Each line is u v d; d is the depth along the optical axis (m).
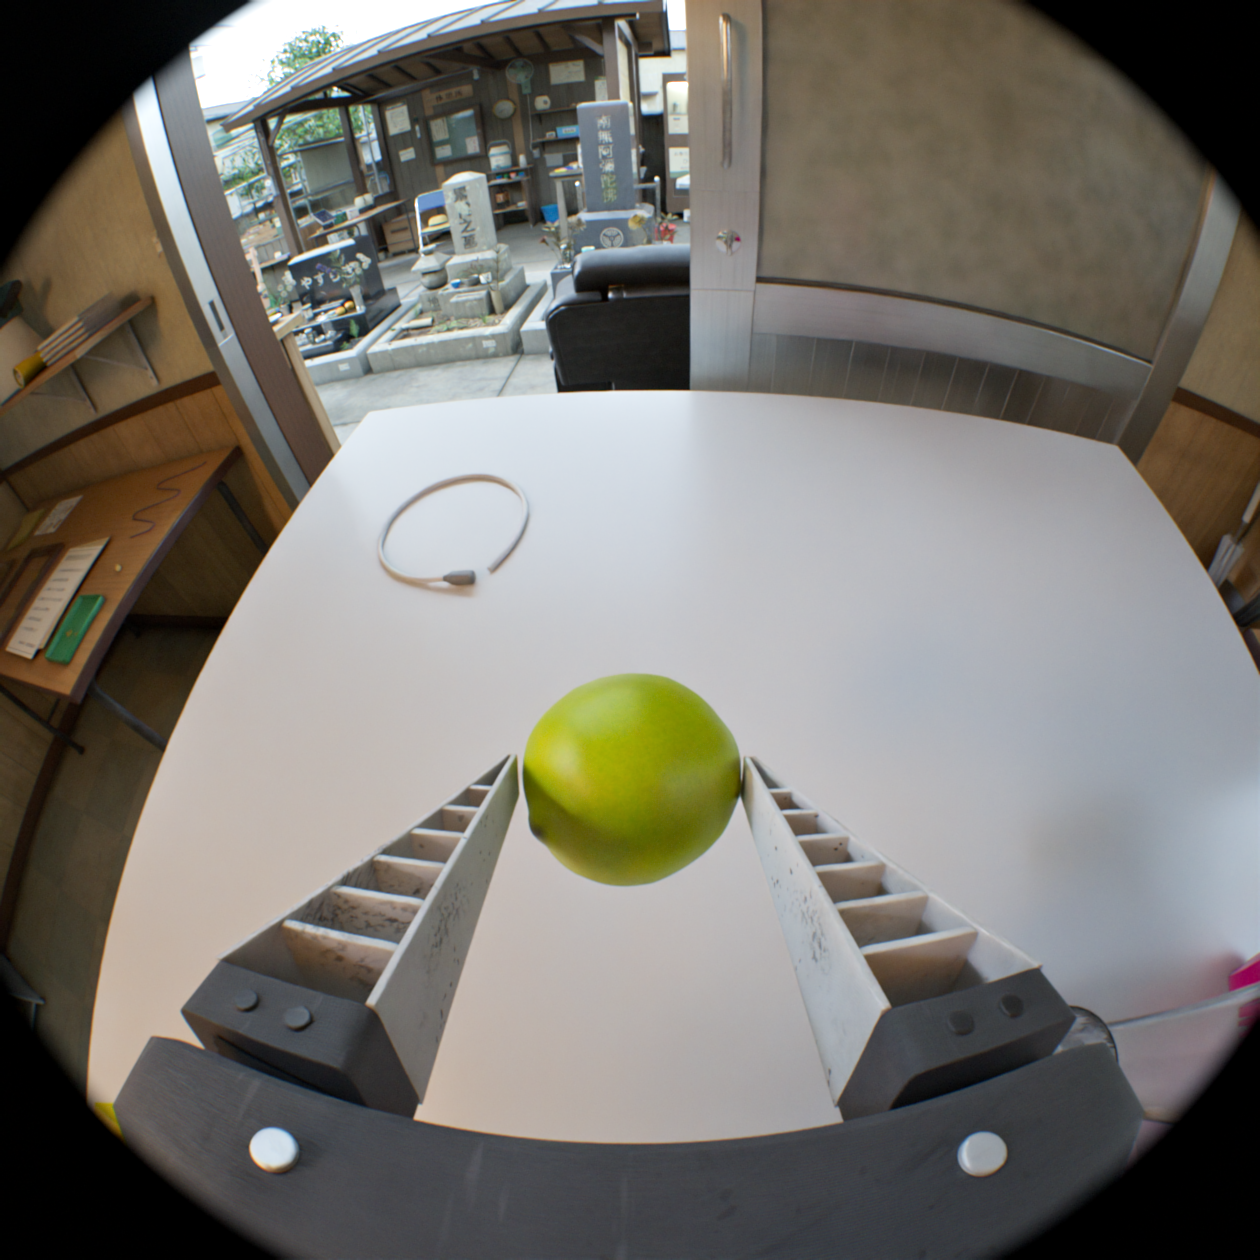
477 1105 0.217
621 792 0.134
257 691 0.402
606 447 0.583
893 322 0.641
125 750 1.234
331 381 2.717
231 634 0.446
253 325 0.741
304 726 0.380
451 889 0.093
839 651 0.401
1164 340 0.521
